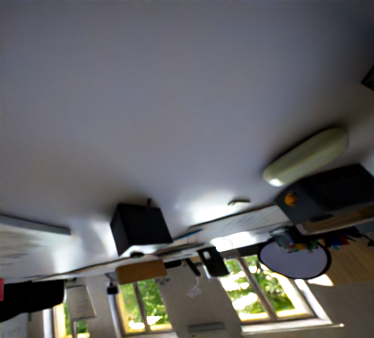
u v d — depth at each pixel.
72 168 0.086
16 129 0.061
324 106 0.078
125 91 0.055
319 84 0.067
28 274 0.461
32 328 3.716
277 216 0.316
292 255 0.733
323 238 0.404
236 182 0.141
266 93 0.066
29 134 0.064
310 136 0.099
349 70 0.063
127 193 0.123
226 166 0.113
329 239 0.391
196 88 0.059
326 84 0.067
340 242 0.397
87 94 0.054
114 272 1.154
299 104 0.074
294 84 0.065
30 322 3.782
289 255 0.740
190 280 2.971
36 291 1.624
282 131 0.090
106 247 0.304
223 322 2.626
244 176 0.133
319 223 0.345
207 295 2.813
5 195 0.097
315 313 2.490
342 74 0.064
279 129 0.088
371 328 2.111
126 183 0.110
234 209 0.222
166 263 1.348
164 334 2.987
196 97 0.062
